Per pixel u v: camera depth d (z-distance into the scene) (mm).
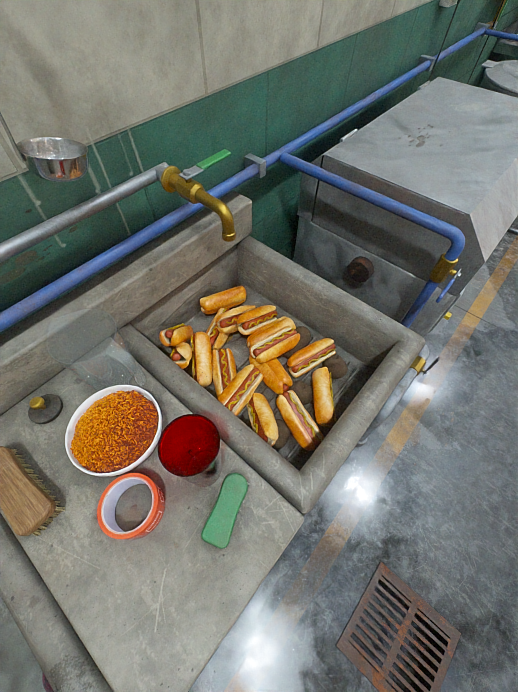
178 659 444
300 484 569
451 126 973
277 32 710
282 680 1041
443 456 1437
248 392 773
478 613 1140
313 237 1096
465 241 776
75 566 500
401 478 1383
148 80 562
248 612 1132
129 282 690
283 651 1079
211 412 641
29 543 516
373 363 874
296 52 784
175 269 776
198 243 787
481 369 1686
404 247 893
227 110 724
